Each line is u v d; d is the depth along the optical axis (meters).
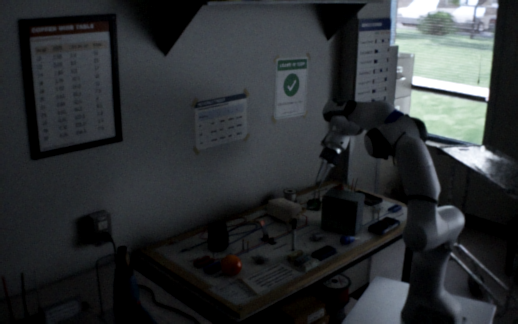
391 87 2.971
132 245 2.085
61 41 1.699
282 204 2.346
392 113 1.813
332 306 2.619
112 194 1.971
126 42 1.869
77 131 1.812
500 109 3.879
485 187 4.101
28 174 1.725
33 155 1.724
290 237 2.196
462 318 1.765
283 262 1.995
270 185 2.566
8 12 1.562
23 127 1.679
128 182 2.008
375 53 2.741
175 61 2.032
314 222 2.337
